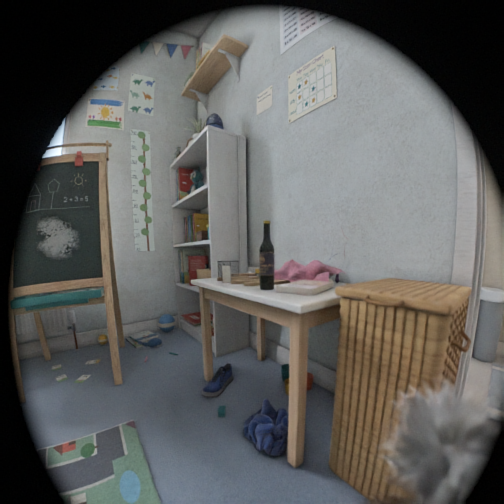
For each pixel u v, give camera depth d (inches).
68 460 25.42
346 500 22.97
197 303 83.22
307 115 40.04
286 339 52.42
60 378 45.51
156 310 77.13
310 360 46.54
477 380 43.18
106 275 44.54
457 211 24.22
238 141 52.82
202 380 47.38
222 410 36.30
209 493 24.07
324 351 44.04
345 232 37.49
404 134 27.93
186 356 58.55
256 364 54.11
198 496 23.66
